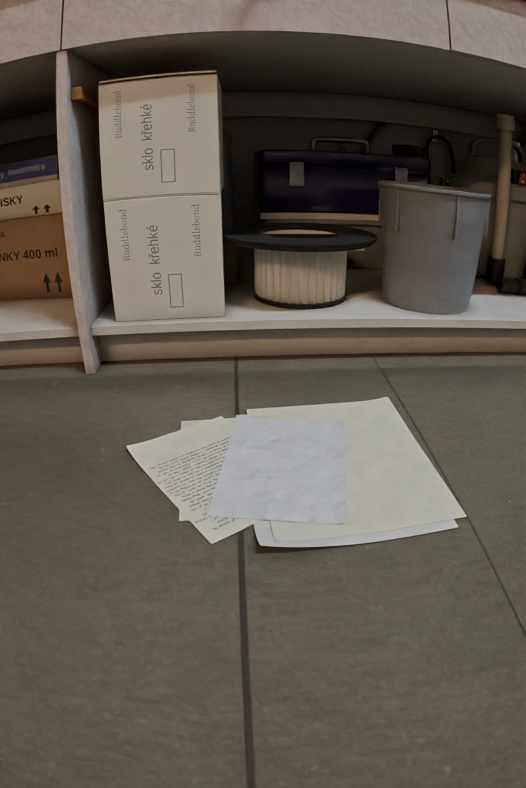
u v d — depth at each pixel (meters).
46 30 0.512
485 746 0.233
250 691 0.309
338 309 0.859
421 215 0.751
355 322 0.817
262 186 1.035
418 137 1.270
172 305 0.809
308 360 0.866
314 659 0.336
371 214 1.078
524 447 0.597
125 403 0.732
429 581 0.406
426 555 0.438
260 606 0.392
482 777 0.207
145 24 0.527
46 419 0.687
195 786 0.225
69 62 0.563
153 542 0.466
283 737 0.267
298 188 1.039
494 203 0.987
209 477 0.563
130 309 0.807
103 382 0.798
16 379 0.814
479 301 0.928
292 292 0.853
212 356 0.883
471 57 0.572
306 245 0.749
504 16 0.506
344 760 0.244
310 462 0.586
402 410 0.701
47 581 0.407
